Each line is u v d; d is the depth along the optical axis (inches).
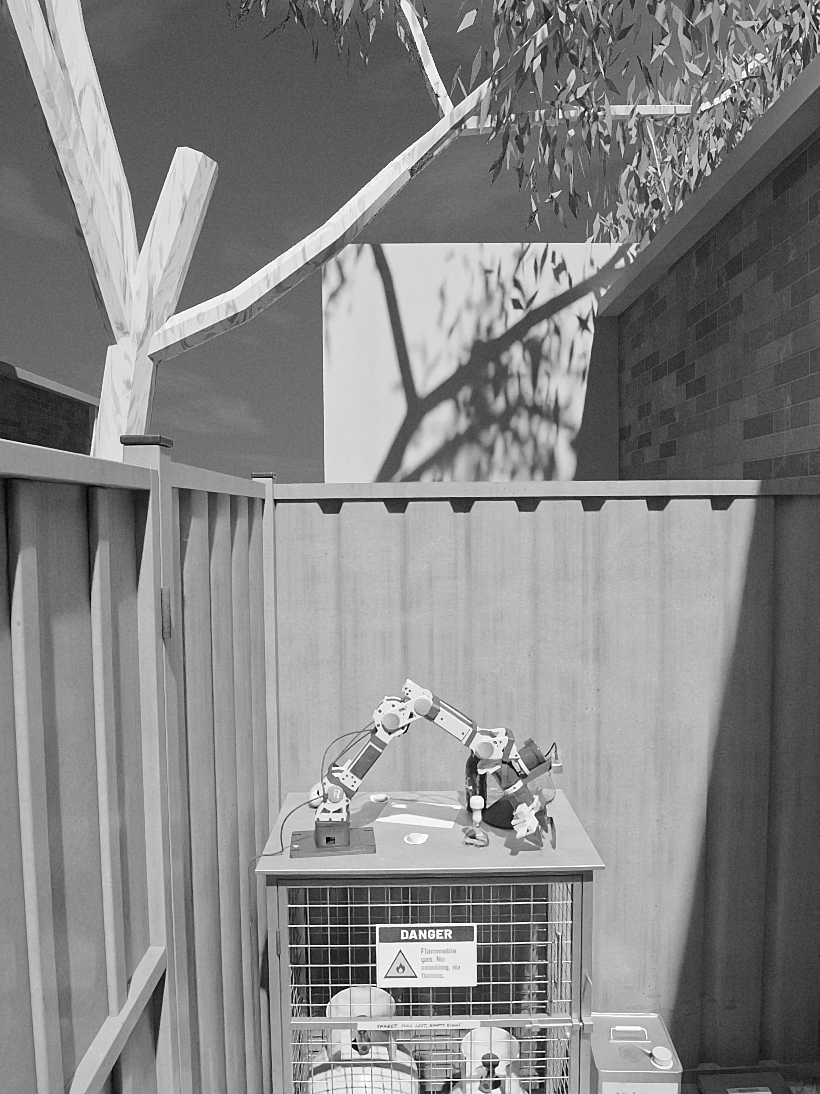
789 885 84.92
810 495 82.89
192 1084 51.54
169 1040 43.95
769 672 83.76
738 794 84.37
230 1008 63.52
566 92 126.34
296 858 66.15
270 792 82.79
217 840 62.45
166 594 43.95
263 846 79.17
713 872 85.65
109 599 37.37
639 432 162.42
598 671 84.47
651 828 85.35
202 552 57.01
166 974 43.76
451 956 65.51
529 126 141.71
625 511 82.81
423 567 82.92
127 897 40.29
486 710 83.70
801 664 83.75
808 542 83.12
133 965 40.87
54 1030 30.36
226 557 64.65
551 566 83.03
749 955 85.26
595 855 66.06
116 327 115.84
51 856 31.72
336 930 85.62
